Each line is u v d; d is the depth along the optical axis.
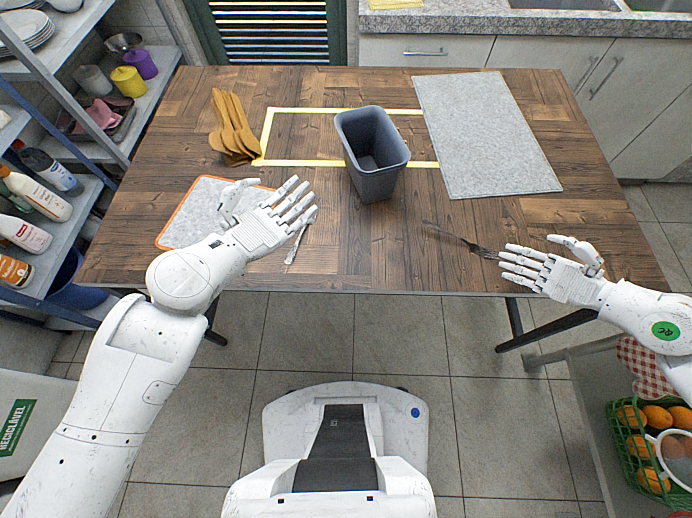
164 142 0.866
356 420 0.699
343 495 0.269
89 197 1.205
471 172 0.797
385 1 1.048
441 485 1.140
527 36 1.066
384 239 0.707
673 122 1.352
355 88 0.974
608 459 0.931
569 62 1.139
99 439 0.272
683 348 0.391
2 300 1.002
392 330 1.417
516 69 1.016
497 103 0.928
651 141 1.452
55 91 0.964
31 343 1.276
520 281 0.591
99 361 0.292
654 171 1.629
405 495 0.258
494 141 0.851
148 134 0.882
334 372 1.333
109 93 1.438
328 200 0.762
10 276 0.972
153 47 1.621
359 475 0.373
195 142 0.864
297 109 0.927
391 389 0.972
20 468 0.951
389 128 0.691
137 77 1.373
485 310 1.458
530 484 1.138
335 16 1.605
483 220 0.730
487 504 1.111
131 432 0.292
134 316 0.322
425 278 0.660
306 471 0.382
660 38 1.052
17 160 1.199
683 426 0.923
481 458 1.179
